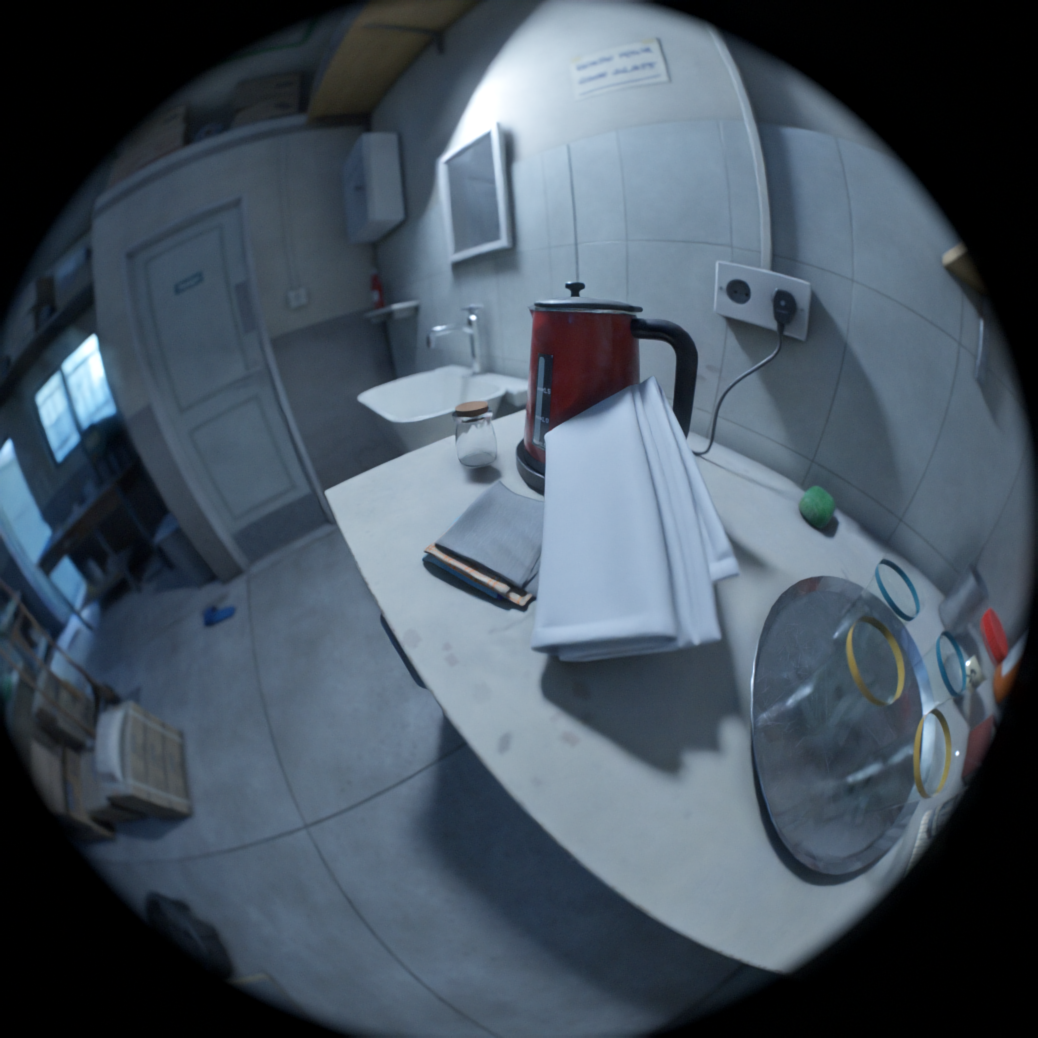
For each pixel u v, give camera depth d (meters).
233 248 0.682
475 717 0.185
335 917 0.275
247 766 0.656
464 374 0.902
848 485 0.276
